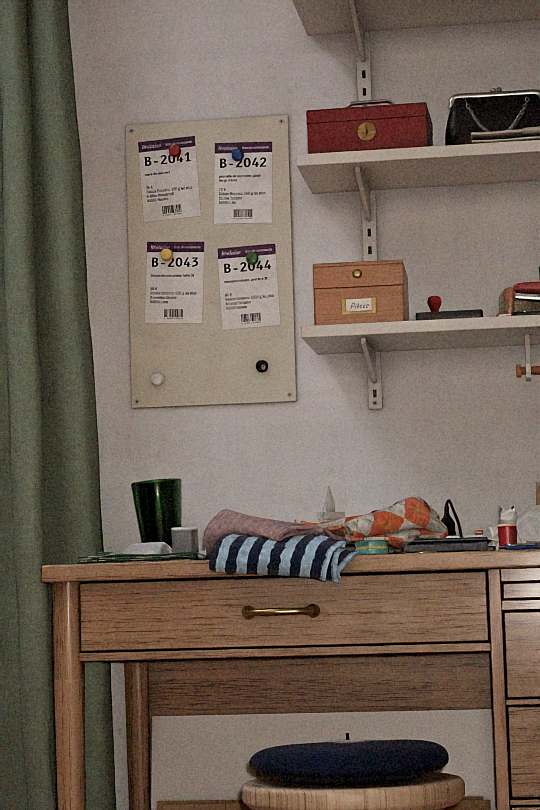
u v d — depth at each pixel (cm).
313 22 339.3
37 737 315.4
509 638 277.8
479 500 336.1
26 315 322.6
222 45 350.7
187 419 344.8
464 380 338.5
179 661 336.3
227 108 349.4
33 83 332.8
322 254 344.3
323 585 282.4
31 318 323.1
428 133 326.0
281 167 346.3
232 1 351.3
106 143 352.0
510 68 342.8
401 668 330.8
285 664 333.6
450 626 279.2
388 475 338.8
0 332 330.3
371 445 339.7
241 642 283.2
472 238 340.8
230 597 284.1
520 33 343.2
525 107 329.7
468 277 340.2
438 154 318.8
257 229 345.8
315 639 281.7
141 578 284.3
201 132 349.0
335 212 344.7
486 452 336.7
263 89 348.8
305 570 276.7
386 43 346.5
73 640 286.9
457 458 337.3
